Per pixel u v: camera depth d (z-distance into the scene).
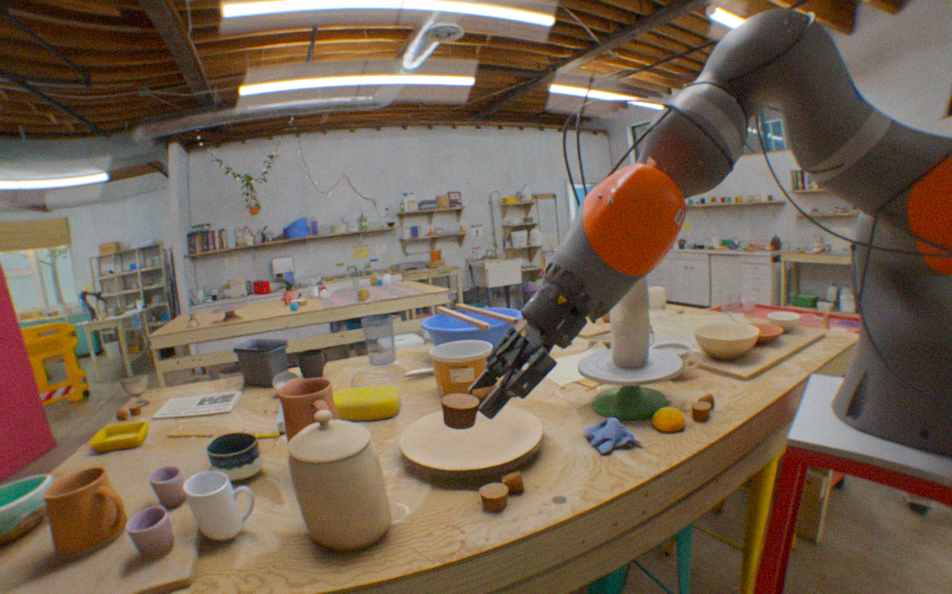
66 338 3.749
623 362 0.927
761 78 0.483
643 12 3.264
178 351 6.348
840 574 1.135
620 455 0.752
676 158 0.521
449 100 6.353
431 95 5.957
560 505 0.628
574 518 0.597
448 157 6.510
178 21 2.415
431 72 5.088
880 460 0.484
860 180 0.485
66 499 0.455
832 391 0.710
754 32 0.456
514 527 0.588
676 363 0.904
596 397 1.014
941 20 2.988
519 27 3.991
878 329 0.546
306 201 5.787
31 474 2.267
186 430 0.991
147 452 0.806
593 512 0.617
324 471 0.526
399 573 0.501
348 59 4.164
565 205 7.393
